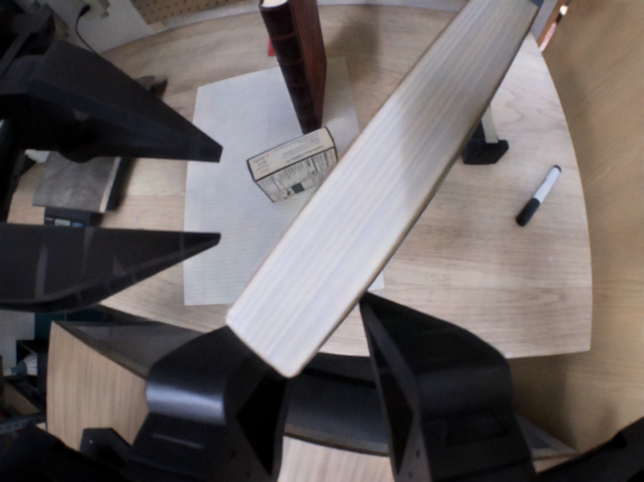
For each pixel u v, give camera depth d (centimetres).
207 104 49.6
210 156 10.6
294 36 26.0
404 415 7.4
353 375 101.7
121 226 45.6
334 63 48.5
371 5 52.4
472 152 37.0
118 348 129.4
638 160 27.1
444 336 6.2
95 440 33.5
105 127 9.2
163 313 40.7
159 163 47.7
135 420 35.0
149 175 47.4
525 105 42.5
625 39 24.5
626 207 30.3
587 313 32.8
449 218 39.4
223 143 46.7
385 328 7.3
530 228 37.4
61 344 39.7
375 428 86.7
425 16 50.1
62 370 38.3
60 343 39.7
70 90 6.1
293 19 24.2
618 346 28.0
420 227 39.5
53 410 36.4
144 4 47.8
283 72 31.2
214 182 45.0
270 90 48.4
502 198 39.1
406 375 5.4
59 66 5.8
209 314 39.9
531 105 42.3
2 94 5.1
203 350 6.2
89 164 44.3
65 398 36.8
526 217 36.2
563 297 34.2
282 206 42.5
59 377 38.0
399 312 8.5
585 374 34.0
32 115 6.5
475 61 5.1
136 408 35.5
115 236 6.7
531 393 49.1
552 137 40.4
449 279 37.3
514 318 34.7
